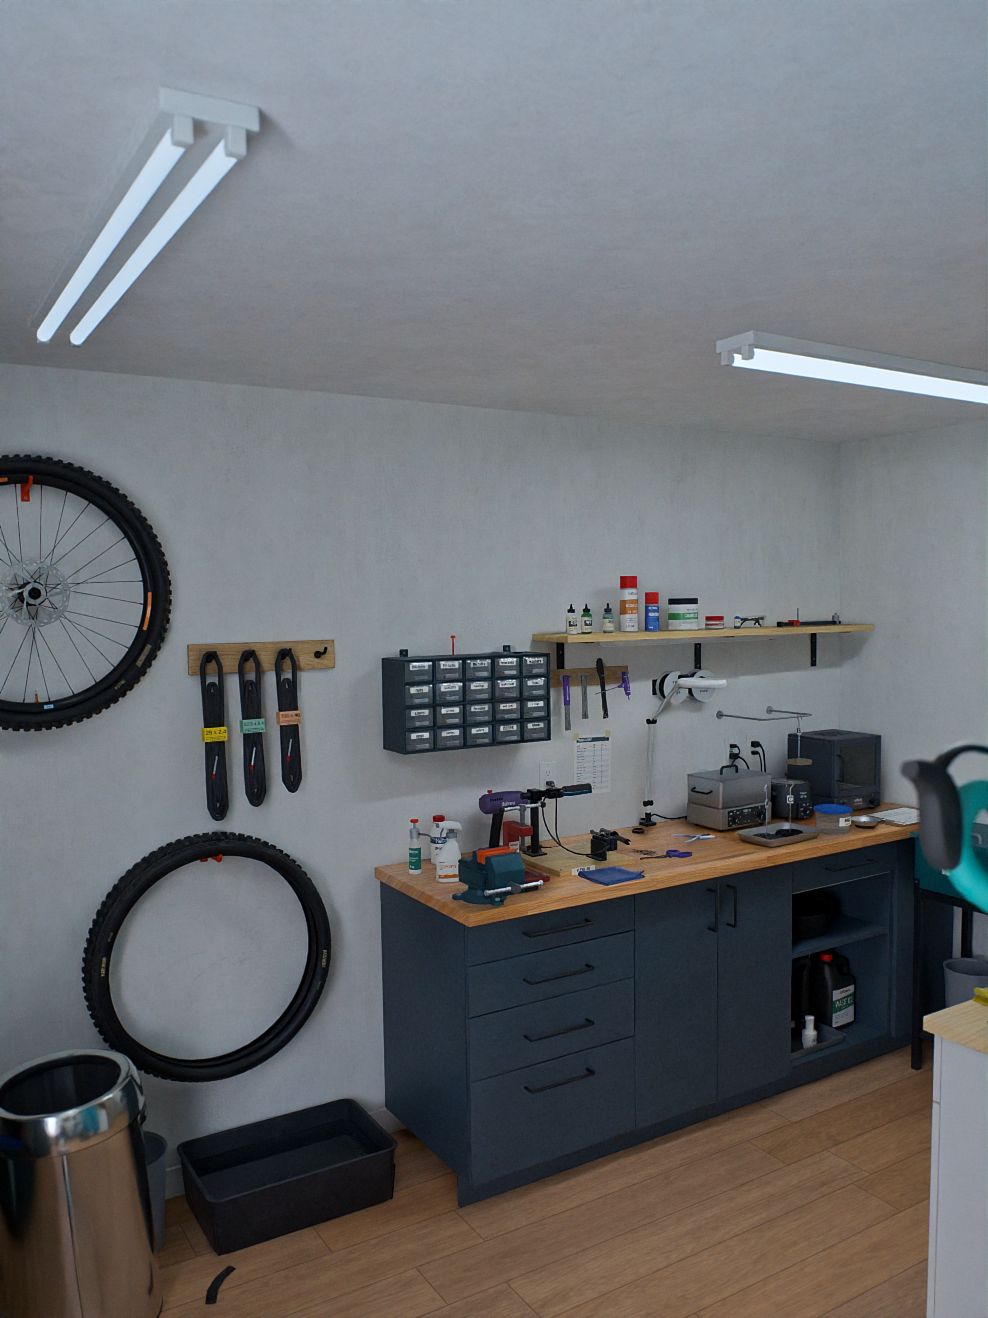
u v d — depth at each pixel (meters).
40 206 1.700
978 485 3.967
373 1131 3.234
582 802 3.877
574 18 1.170
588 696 3.870
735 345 2.623
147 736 3.046
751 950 3.535
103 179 1.597
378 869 3.393
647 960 3.297
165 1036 3.110
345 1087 3.426
